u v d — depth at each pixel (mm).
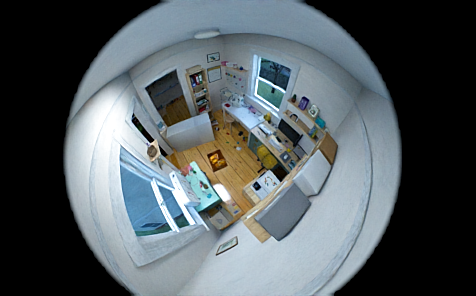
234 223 2006
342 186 272
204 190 1800
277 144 2121
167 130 2375
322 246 133
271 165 1791
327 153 567
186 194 1275
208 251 866
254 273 219
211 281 236
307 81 1045
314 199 469
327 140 617
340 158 462
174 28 152
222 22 261
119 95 519
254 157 2848
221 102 3250
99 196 133
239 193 2461
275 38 767
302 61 823
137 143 915
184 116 3625
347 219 118
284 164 1948
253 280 172
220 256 603
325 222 223
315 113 1245
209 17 134
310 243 196
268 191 1726
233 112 2535
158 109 3339
